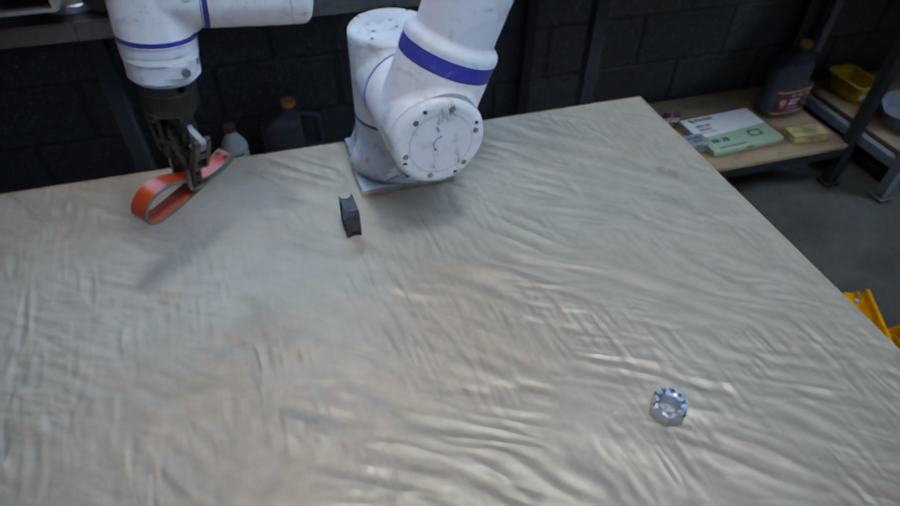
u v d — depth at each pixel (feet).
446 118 3.143
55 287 3.397
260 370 3.025
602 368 3.067
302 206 3.932
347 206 3.634
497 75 7.638
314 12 4.474
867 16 8.759
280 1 2.594
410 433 2.793
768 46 8.615
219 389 2.943
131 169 7.066
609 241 3.742
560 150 4.431
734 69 8.705
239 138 6.658
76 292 3.374
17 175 6.726
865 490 2.634
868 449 2.773
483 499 2.579
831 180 8.298
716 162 7.561
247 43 6.484
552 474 2.663
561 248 3.690
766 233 3.819
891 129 8.205
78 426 2.791
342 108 7.324
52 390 2.924
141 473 2.636
